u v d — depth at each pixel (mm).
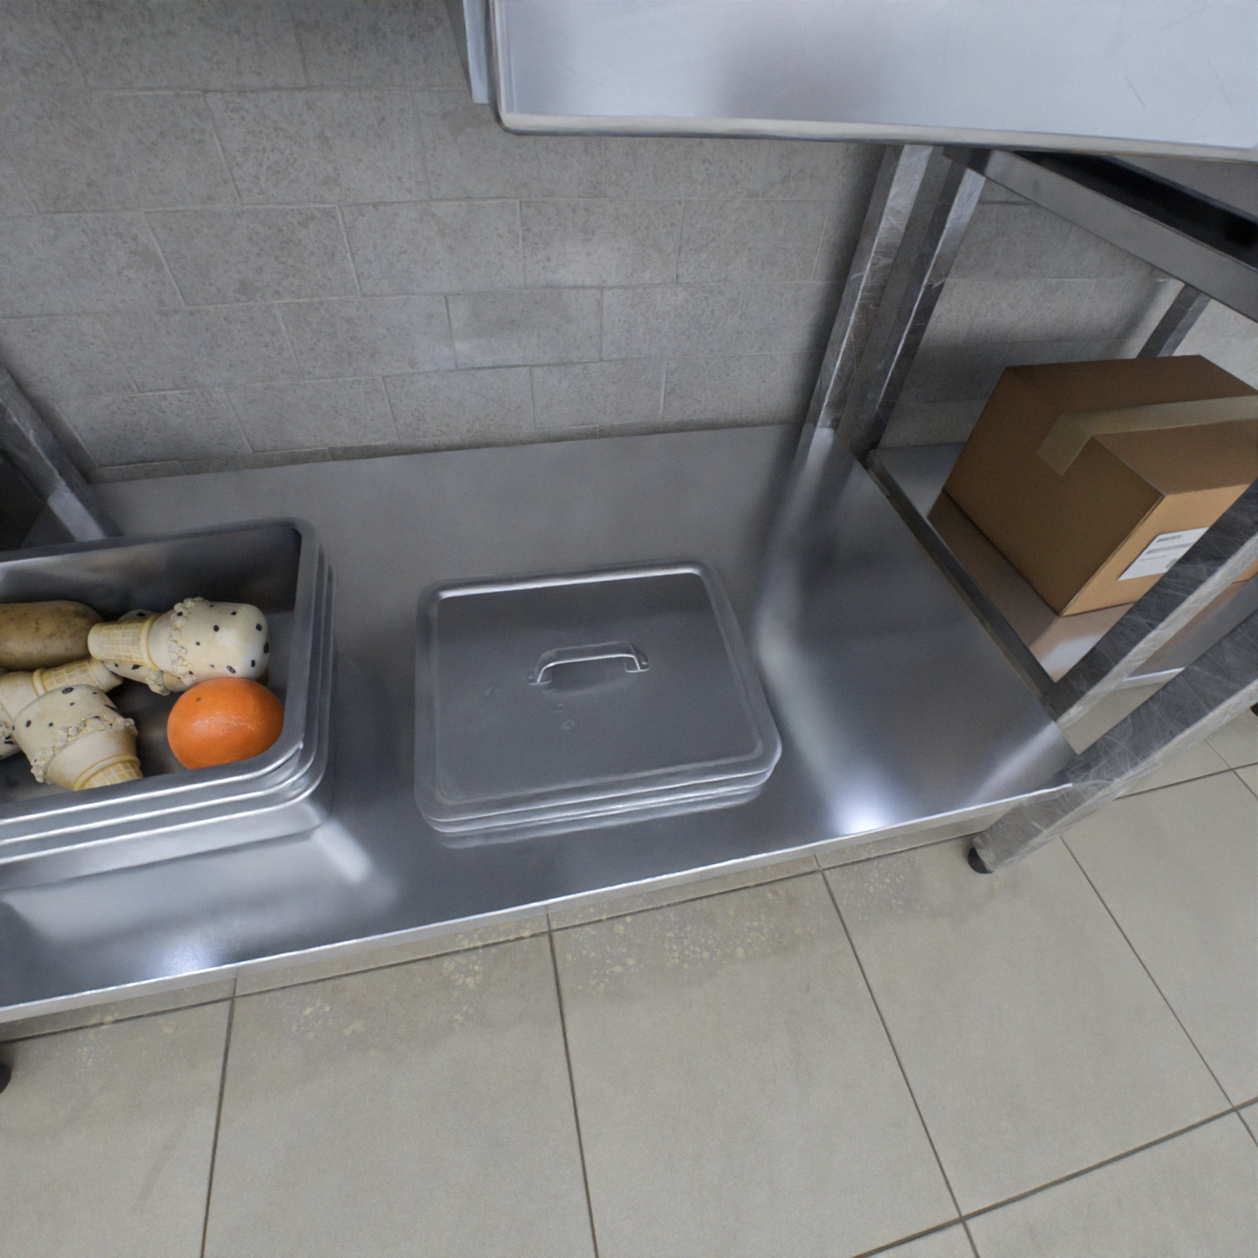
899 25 96
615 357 888
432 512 788
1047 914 723
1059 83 107
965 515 921
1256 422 760
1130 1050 635
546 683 590
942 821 573
